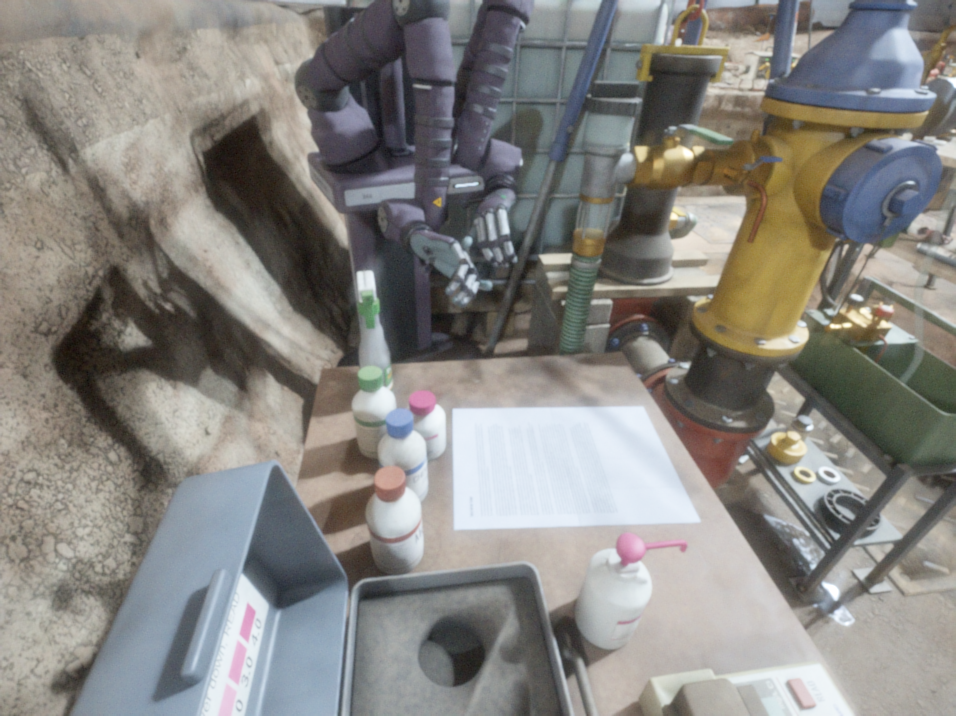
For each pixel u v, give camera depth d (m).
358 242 1.484
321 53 0.960
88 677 0.262
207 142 1.877
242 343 1.603
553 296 1.729
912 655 1.240
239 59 2.322
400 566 0.561
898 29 0.841
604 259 1.837
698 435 1.367
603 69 1.801
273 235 2.129
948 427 1.024
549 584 0.571
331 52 0.943
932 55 0.921
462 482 0.691
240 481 0.361
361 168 1.122
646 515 0.655
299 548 0.454
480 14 1.005
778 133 0.973
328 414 0.799
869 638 1.272
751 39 7.937
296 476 1.478
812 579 1.335
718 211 4.162
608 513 0.656
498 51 0.865
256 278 1.874
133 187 1.329
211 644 0.263
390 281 1.602
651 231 1.712
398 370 0.904
